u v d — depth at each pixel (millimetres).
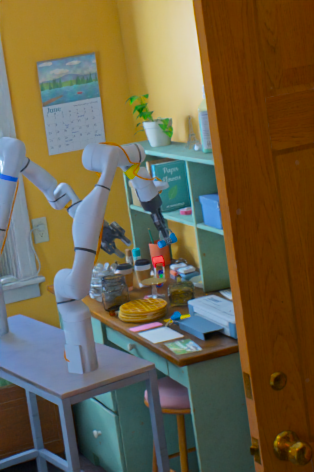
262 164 2182
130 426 4204
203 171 4138
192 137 4487
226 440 3538
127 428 4201
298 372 2240
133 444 4213
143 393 4210
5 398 4493
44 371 3562
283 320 2220
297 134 2204
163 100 4689
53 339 3900
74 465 3353
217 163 2172
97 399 4550
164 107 4692
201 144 4420
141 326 3870
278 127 2189
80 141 4961
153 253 4709
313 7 2198
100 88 4978
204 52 2139
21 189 4883
